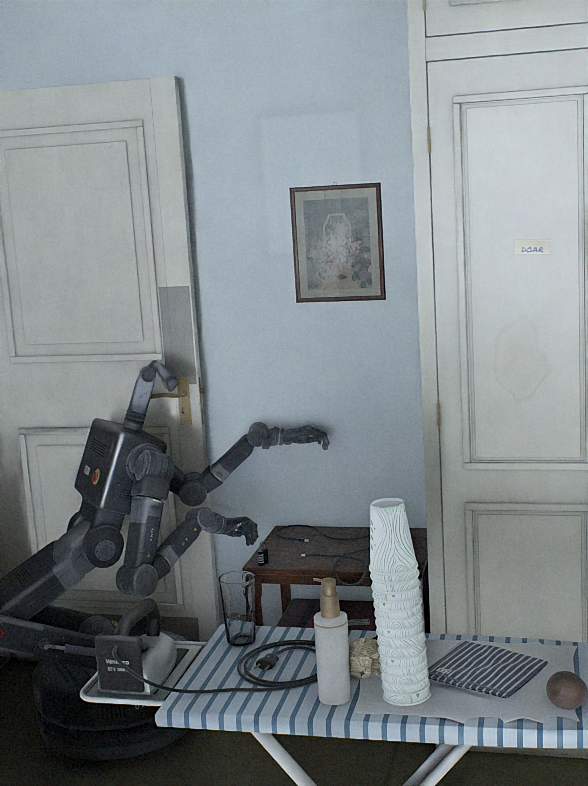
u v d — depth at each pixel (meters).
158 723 1.772
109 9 3.634
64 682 3.298
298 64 3.526
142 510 3.108
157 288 3.633
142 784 3.162
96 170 3.592
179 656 2.002
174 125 3.508
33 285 3.728
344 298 3.634
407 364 3.642
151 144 3.538
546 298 2.884
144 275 3.635
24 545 3.951
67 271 3.689
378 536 1.688
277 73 3.547
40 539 3.931
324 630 1.727
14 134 3.630
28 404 3.832
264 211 3.650
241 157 3.631
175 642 2.070
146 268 3.628
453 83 2.832
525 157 2.824
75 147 3.593
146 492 3.108
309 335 3.700
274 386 3.766
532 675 1.794
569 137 2.789
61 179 3.627
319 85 3.524
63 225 3.658
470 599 3.093
